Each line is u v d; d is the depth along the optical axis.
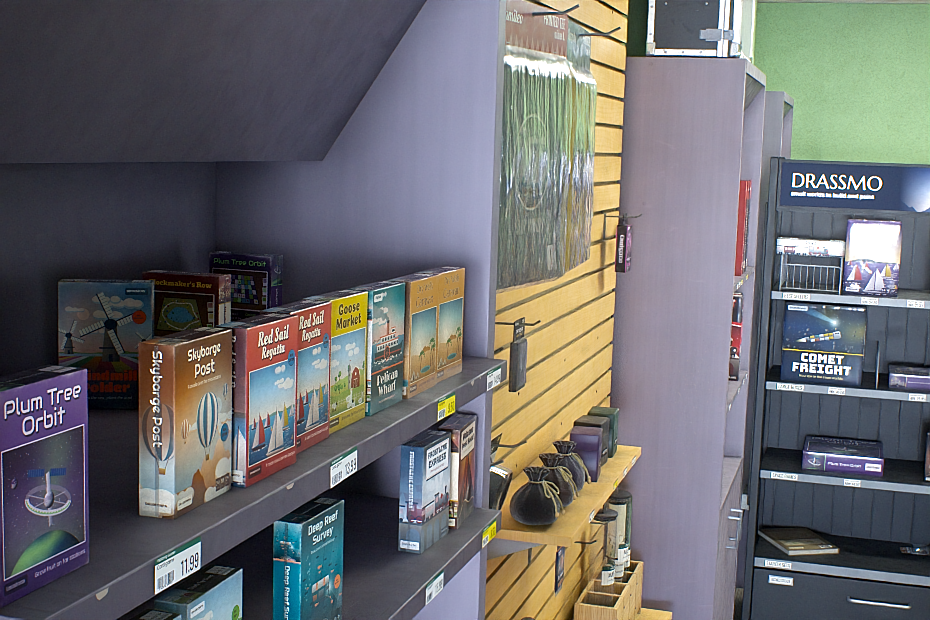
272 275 1.158
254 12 0.917
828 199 4.653
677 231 3.616
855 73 6.383
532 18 1.858
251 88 0.996
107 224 1.090
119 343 0.920
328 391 0.856
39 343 1.009
